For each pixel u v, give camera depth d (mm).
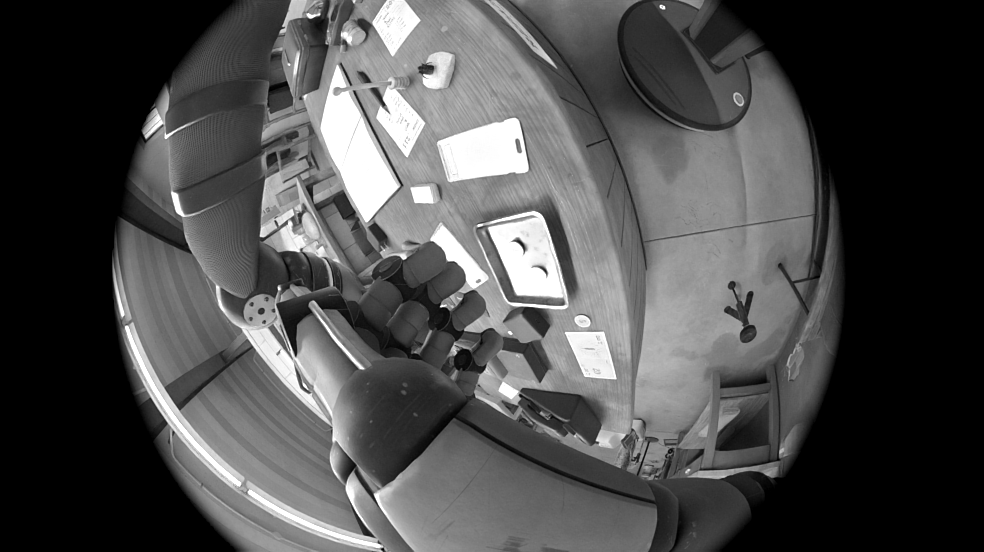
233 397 895
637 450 2151
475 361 97
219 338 1195
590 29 390
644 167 688
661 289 934
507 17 226
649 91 348
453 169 256
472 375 95
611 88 555
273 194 3103
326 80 271
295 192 3769
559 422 370
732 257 530
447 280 92
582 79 601
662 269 879
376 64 196
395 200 381
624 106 576
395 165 319
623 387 293
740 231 447
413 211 366
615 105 598
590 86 605
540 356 394
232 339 1527
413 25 129
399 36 147
